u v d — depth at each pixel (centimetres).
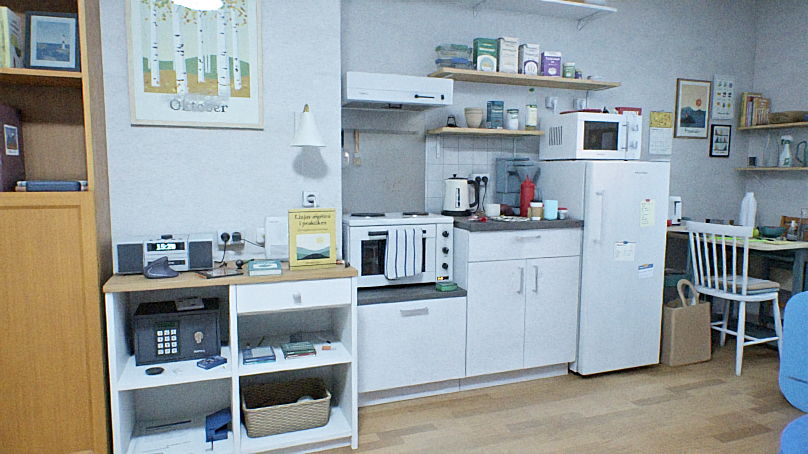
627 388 281.1
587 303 283.9
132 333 218.7
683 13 369.0
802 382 254.1
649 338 302.2
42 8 196.4
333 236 213.8
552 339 285.3
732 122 396.1
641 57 359.9
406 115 303.6
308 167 239.2
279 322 239.9
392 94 258.0
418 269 261.5
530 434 231.1
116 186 212.6
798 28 368.1
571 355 291.0
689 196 388.2
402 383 256.0
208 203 225.6
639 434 231.7
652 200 292.5
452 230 273.6
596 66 347.5
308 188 240.1
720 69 386.5
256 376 238.7
